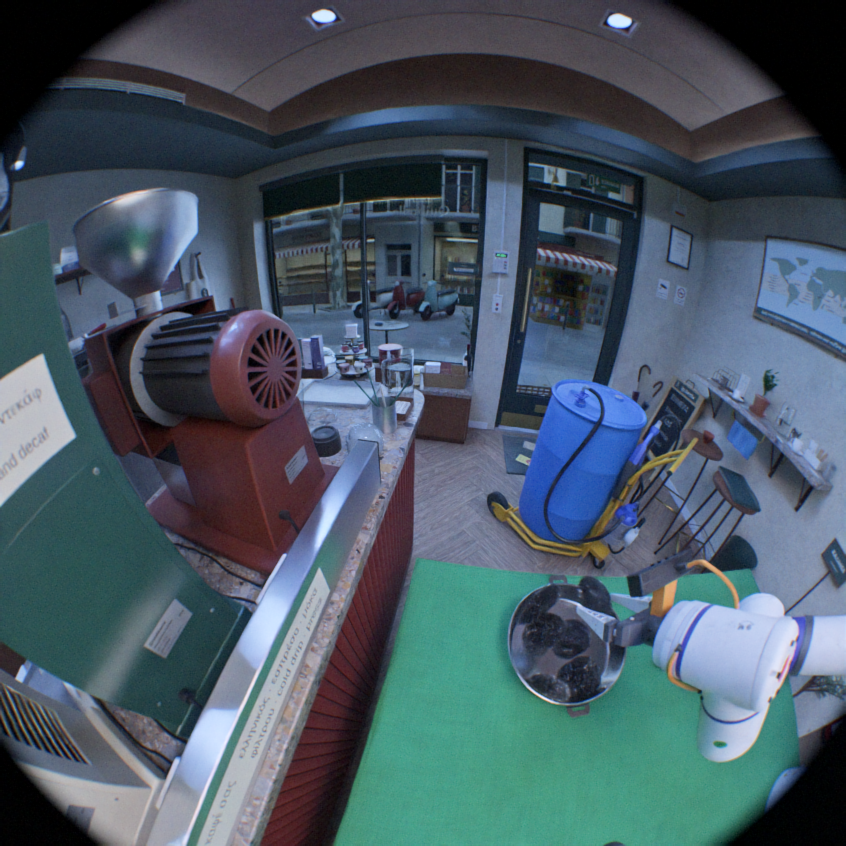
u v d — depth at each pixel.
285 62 0.668
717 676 0.115
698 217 1.112
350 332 2.243
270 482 0.419
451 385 2.210
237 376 0.299
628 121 0.811
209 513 0.452
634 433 1.046
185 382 0.312
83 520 0.128
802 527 0.533
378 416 0.807
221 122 0.792
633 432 1.042
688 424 1.653
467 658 0.511
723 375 1.264
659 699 0.334
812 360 0.493
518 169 1.407
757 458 0.967
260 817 0.117
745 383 1.054
